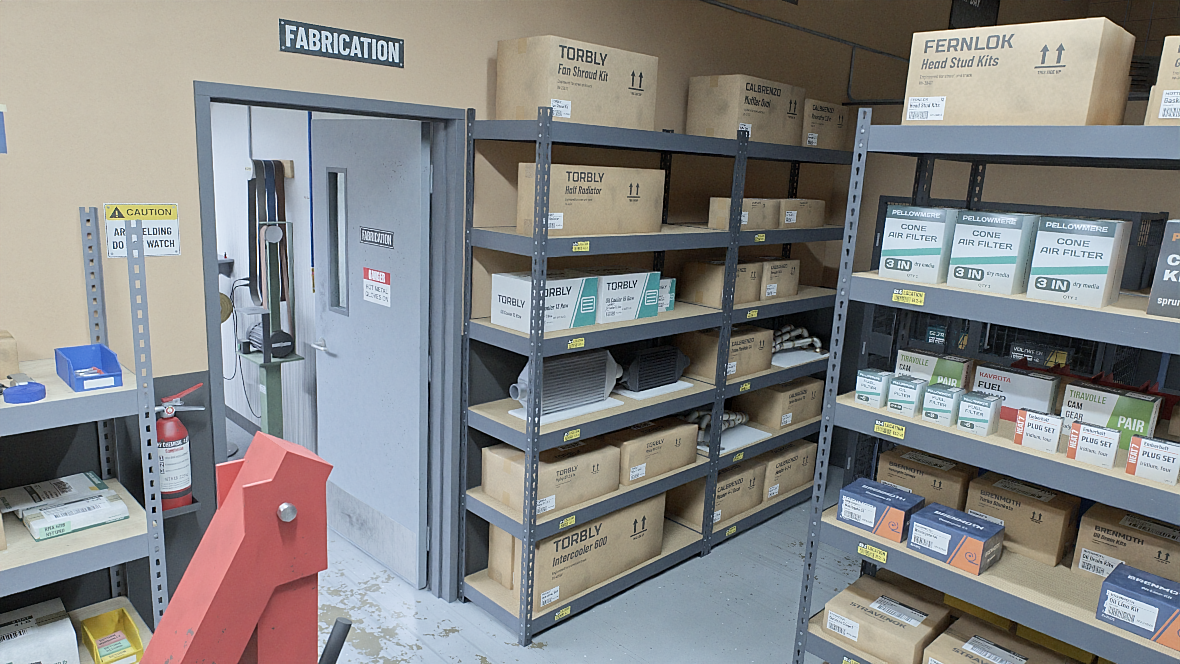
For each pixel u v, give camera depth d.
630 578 3.619
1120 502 1.830
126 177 2.295
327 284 3.796
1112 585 1.902
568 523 3.240
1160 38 7.781
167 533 2.570
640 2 3.624
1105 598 1.915
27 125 2.109
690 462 3.843
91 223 2.245
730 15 4.098
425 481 3.468
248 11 2.444
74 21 2.138
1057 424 1.960
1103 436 1.890
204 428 2.590
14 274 2.150
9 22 2.042
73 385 1.954
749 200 3.843
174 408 2.423
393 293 3.403
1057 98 1.906
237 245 5.188
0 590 1.871
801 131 4.098
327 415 3.956
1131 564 2.060
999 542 2.186
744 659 3.188
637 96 3.182
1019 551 2.254
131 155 2.294
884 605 2.477
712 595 3.657
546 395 3.219
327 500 4.065
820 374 5.386
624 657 3.160
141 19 2.247
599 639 3.271
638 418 3.439
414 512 3.497
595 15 3.446
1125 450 2.033
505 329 3.096
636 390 3.631
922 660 2.355
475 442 3.423
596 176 3.097
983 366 2.277
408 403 3.425
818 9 4.662
